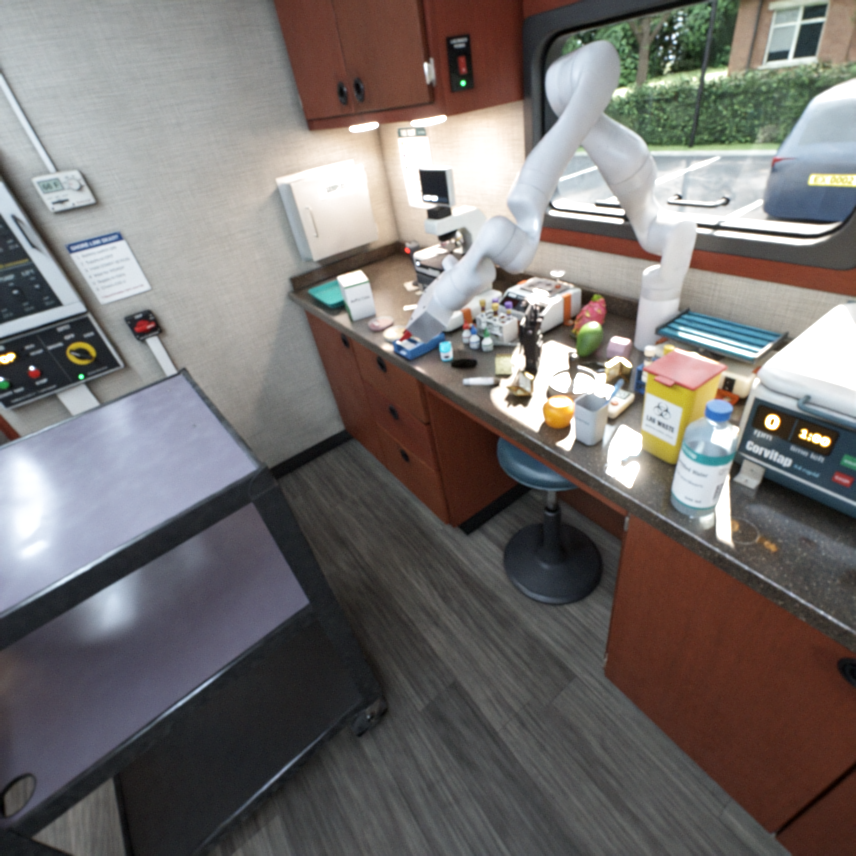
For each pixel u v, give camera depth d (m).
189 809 1.128
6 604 0.629
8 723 0.885
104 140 1.467
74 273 1.559
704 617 0.846
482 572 1.764
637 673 1.139
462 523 1.894
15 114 1.332
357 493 2.219
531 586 1.659
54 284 1.459
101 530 0.721
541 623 1.567
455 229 1.359
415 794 1.241
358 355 1.737
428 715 1.390
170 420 0.966
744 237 1.020
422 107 1.218
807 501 0.750
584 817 1.154
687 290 1.184
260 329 2.017
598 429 0.909
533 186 0.743
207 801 1.135
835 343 0.746
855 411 0.631
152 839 1.091
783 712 0.796
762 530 0.719
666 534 0.777
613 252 1.302
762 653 0.772
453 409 1.539
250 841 1.214
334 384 2.214
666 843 1.096
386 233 2.186
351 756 1.334
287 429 2.309
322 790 1.279
